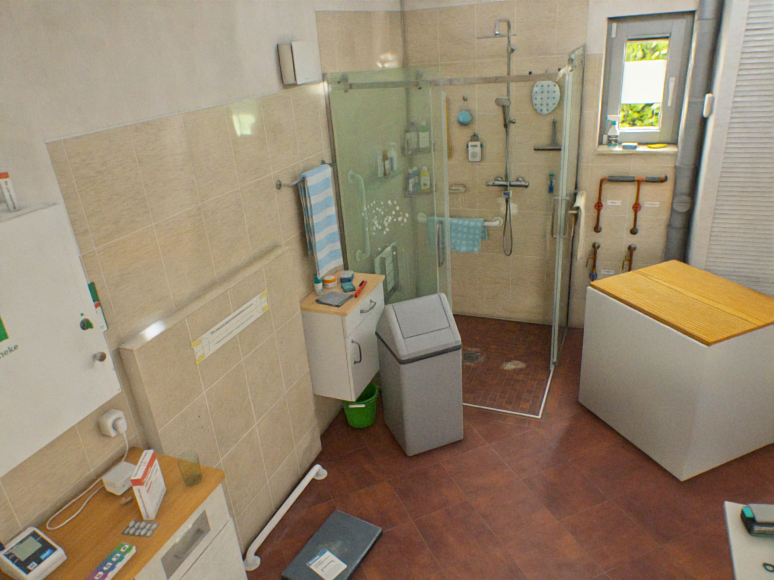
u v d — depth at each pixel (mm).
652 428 2901
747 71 2866
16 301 1376
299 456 2990
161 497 1763
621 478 2846
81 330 1551
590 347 3220
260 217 2585
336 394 3081
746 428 2843
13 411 1396
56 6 1602
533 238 4114
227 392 2375
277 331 2680
